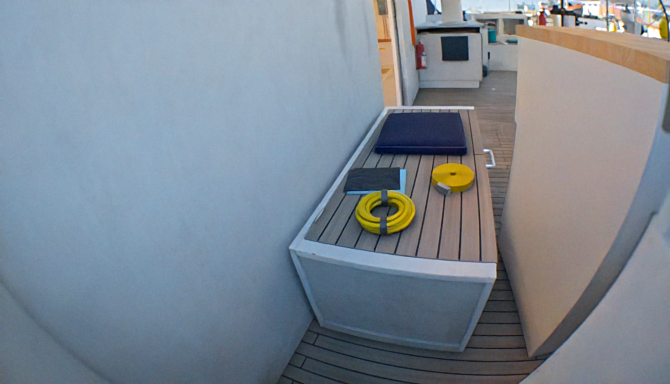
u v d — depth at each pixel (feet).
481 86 10.917
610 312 0.391
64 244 0.708
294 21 2.508
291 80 2.510
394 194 2.515
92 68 0.887
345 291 2.281
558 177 1.914
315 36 2.913
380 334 2.447
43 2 0.579
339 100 3.567
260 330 1.972
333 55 3.365
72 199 0.788
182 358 1.176
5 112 0.483
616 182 1.122
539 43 2.089
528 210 2.520
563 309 1.471
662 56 0.697
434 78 11.336
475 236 2.003
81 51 0.820
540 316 1.826
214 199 1.655
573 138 1.674
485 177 2.724
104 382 0.581
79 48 0.808
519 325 2.194
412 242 2.098
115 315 0.862
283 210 2.410
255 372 1.809
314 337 2.634
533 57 2.263
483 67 10.925
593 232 1.315
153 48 1.205
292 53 2.506
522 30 2.407
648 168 0.853
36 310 0.453
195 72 1.499
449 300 1.876
